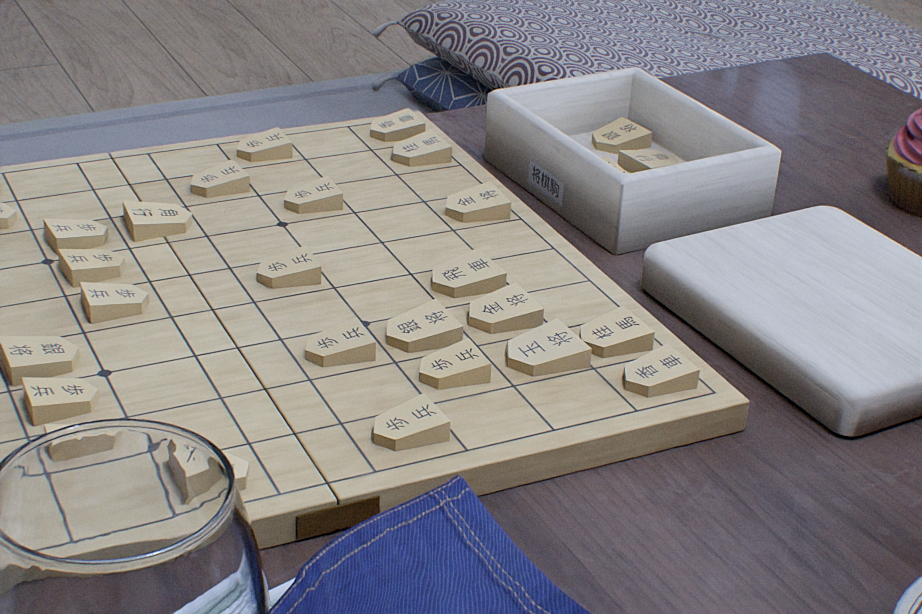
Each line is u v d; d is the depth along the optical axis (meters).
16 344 0.620
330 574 0.452
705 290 0.692
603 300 0.694
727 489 0.596
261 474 0.565
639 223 0.764
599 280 0.710
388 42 2.223
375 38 2.235
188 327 0.655
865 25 1.923
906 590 0.516
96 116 1.924
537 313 0.666
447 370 0.622
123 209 0.740
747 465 0.611
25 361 0.609
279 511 0.546
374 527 0.485
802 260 0.720
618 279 0.744
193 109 1.959
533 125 0.807
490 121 0.846
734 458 0.615
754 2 1.981
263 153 0.807
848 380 0.628
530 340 0.646
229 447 0.578
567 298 0.694
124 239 0.722
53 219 0.719
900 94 0.984
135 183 0.776
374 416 0.601
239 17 2.288
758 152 0.786
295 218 0.751
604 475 0.601
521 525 0.570
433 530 0.510
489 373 0.625
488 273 0.693
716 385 0.634
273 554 0.548
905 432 0.638
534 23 1.866
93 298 0.655
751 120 0.933
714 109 0.946
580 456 0.598
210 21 2.266
